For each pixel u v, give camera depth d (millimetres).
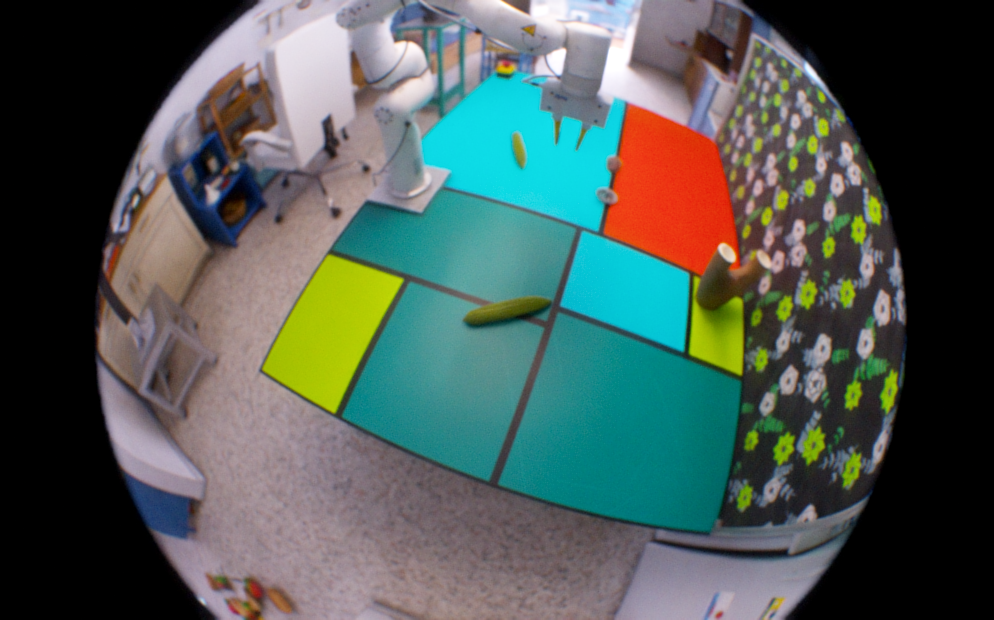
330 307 739
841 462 260
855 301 323
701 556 721
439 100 2087
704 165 1100
